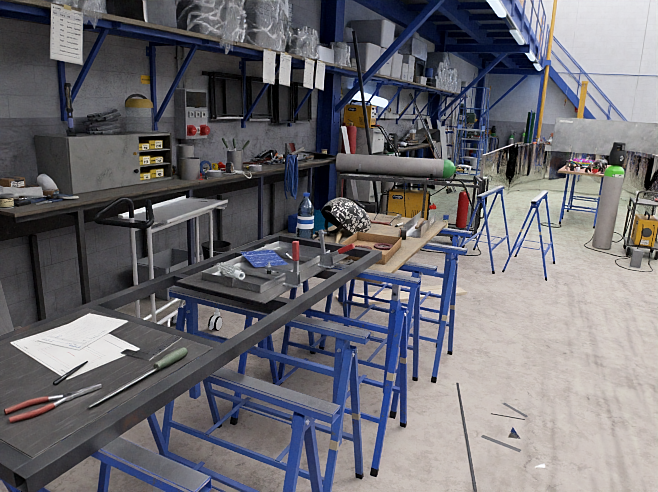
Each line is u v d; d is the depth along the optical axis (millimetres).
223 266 1951
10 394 1106
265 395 1396
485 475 2238
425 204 6061
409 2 8975
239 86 5202
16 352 1294
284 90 5941
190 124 4535
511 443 2468
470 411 2733
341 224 3004
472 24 10119
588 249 6305
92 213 3849
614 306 4374
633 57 16885
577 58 17660
